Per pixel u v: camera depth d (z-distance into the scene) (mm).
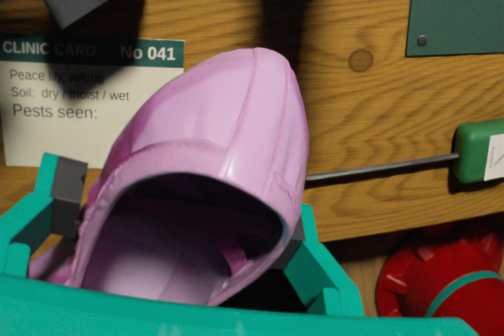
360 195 496
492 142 494
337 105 459
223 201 189
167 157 125
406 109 484
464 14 472
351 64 452
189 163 123
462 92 500
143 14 382
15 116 367
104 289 211
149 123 134
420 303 662
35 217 129
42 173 140
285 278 1630
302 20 426
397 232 696
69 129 385
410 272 697
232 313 131
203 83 138
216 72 141
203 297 195
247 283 157
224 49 411
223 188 184
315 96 449
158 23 388
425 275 676
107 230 192
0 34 347
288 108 144
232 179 123
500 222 758
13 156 375
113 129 398
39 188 136
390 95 474
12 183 381
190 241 193
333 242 665
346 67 451
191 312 125
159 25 389
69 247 175
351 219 501
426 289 663
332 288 161
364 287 707
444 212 538
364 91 464
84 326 107
